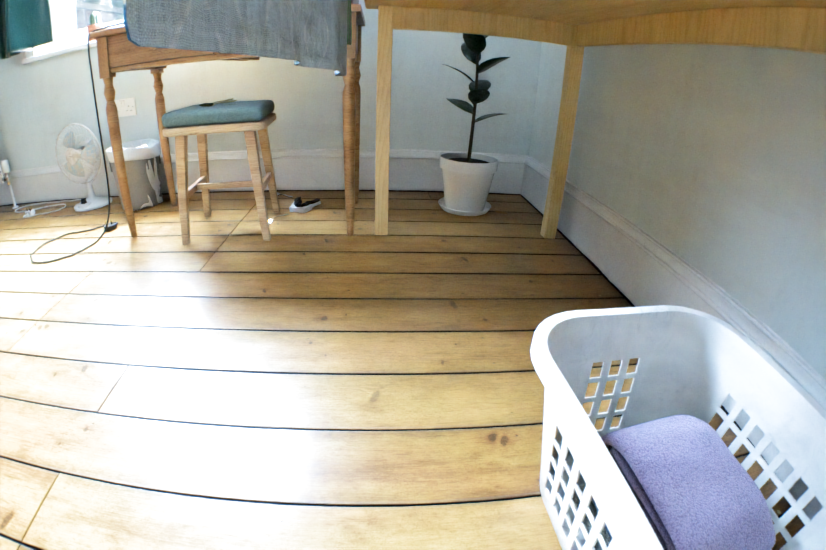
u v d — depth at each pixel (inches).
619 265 44.01
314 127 70.72
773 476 15.09
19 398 24.89
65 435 22.83
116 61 42.53
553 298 42.63
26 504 17.40
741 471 15.02
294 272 46.15
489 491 22.16
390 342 35.06
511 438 25.81
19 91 61.05
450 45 65.00
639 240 40.24
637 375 23.11
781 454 15.00
